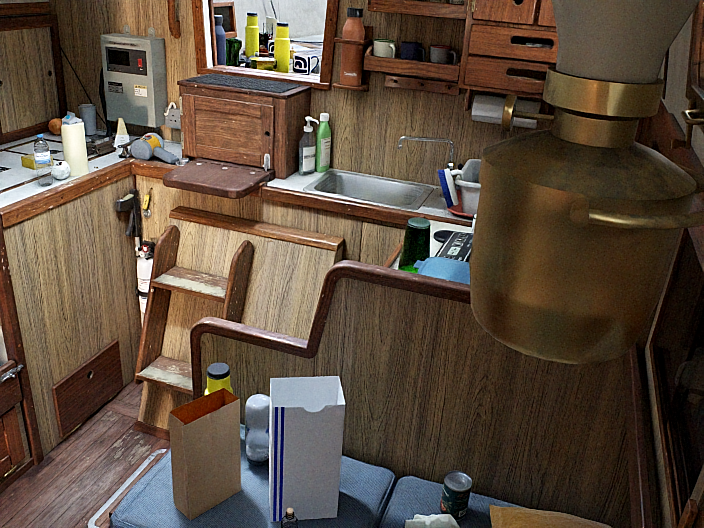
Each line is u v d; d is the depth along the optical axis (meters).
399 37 2.357
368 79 2.445
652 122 1.769
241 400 1.861
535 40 2.155
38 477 2.272
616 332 0.349
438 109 2.410
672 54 1.250
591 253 0.325
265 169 2.441
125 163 2.481
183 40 2.652
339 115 2.550
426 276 1.538
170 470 1.670
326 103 2.549
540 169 0.329
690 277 1.311
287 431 1.428
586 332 0.346
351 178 2.581
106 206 2.430
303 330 2.328
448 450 1.682
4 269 2.006
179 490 1.530
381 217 2.238
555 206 0.320
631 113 0.321
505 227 0.346
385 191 2.551
